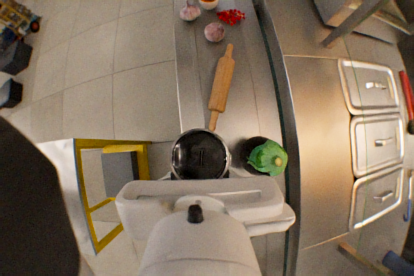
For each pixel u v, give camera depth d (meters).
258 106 0.419
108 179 1.031
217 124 0.424
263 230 0.142
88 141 0.547
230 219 0.117
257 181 0.207
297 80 0.366
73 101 1.308
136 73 1.293
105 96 1.298
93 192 1.288
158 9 1.301
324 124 0.362
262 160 0.279
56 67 1.325
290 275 0.386
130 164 1.028
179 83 0.428
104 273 1.275
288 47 0.367
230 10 0.404
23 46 1.173
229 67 0.386
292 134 0.389
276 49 0.392
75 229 0.457
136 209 0.151
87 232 0.456
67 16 1.340
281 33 0.368
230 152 0.422
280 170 0.278
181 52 0.429
